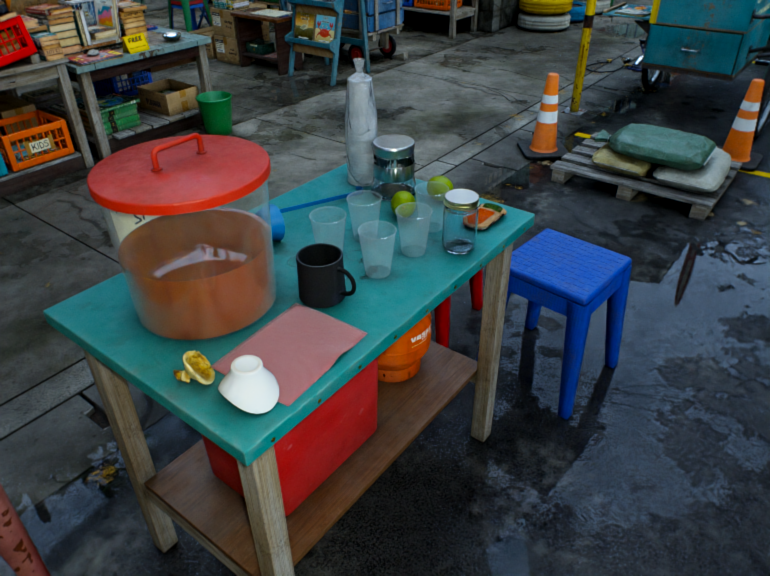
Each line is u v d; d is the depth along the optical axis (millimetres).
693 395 1981
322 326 1099
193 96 4096
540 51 5806
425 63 5491
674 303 2403
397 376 1660
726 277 2551
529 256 1887
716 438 1830
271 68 5414
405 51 5871
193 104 4117
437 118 4253
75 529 1601
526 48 5911
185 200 913
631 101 4513
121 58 3518
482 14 6480
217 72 5325
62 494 1693
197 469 1433
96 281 2586
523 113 4319
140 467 1379
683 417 1902
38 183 3409
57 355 2187
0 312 2409
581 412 1925
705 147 2992
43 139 3355
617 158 3170
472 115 4297
